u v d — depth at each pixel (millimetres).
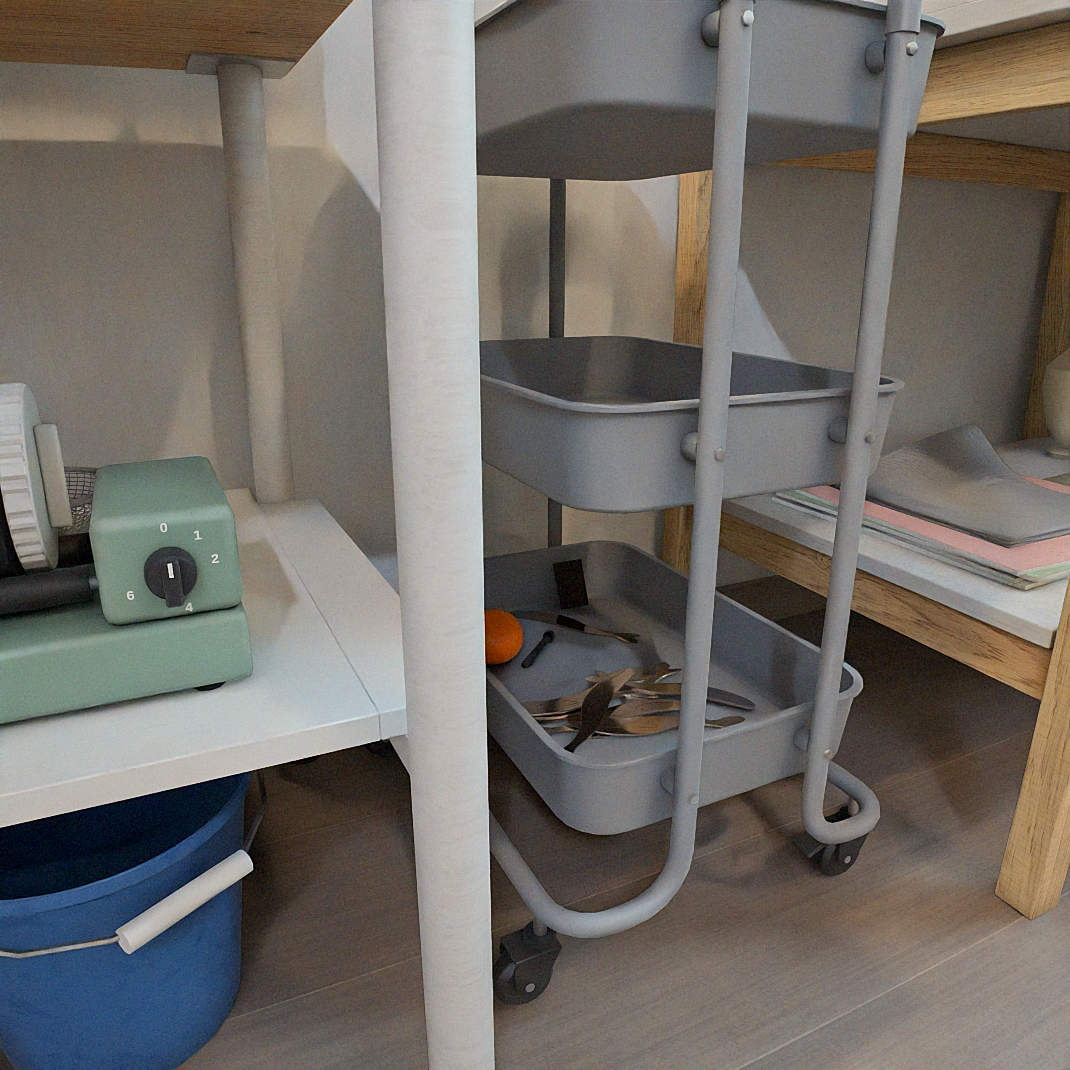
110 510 437
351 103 861
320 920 726
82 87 754
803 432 584
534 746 653
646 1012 635
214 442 900
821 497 982
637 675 858
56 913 475
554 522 1033
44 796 390
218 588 457
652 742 743
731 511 1039
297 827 849
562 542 1134
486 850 436
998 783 914
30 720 445
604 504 540
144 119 784
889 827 846
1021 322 1422
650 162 729
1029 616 700
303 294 897
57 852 669
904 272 1267
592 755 724
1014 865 725
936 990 649
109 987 515
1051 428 1263
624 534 1176
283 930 714
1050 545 816
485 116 583
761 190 1112
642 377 951
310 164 862
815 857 768
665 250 1075
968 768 943
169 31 628
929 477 1022
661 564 976
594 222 1020
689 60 467
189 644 454
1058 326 1382
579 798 613
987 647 737
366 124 874
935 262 1290
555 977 668
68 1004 509
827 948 694
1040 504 930
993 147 1208
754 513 999
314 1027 620
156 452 877
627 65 457
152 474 511
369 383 957
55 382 816
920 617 801
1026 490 987
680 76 469
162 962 534
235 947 619
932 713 1061
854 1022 623
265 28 629
